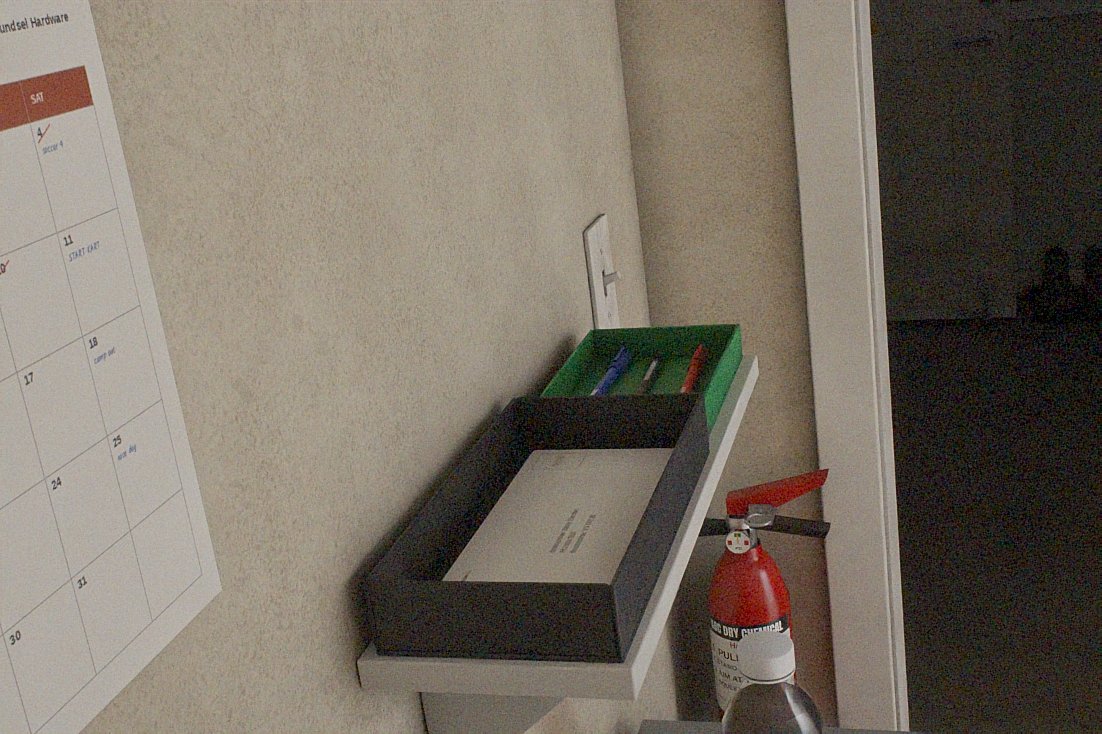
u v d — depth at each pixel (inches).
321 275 27.67
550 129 43.44
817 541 57.47
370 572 29.44
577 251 45.98
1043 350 172.02
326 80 28.19
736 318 55.11
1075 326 179.10
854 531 56.28
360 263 29.47
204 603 22.98
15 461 18.57
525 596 27.11
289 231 26.43
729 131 52.67
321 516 27.32
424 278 32.92
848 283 52.88
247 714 24.33
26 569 18.72
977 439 148.28
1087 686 102.46
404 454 31.41
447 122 34.75
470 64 36.53
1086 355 168.47
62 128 19.78
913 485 139.27
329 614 27.52
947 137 177.70
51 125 19.54
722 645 56.23
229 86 24.44
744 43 51.41
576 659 27.30
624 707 49.96
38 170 19.23
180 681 22.33
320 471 27.34
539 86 42.46
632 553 27.99
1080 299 188.32
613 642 26.94
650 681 54.03
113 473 20.67
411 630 28.11
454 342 34.70
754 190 53.18
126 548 20.93
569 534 32.05
